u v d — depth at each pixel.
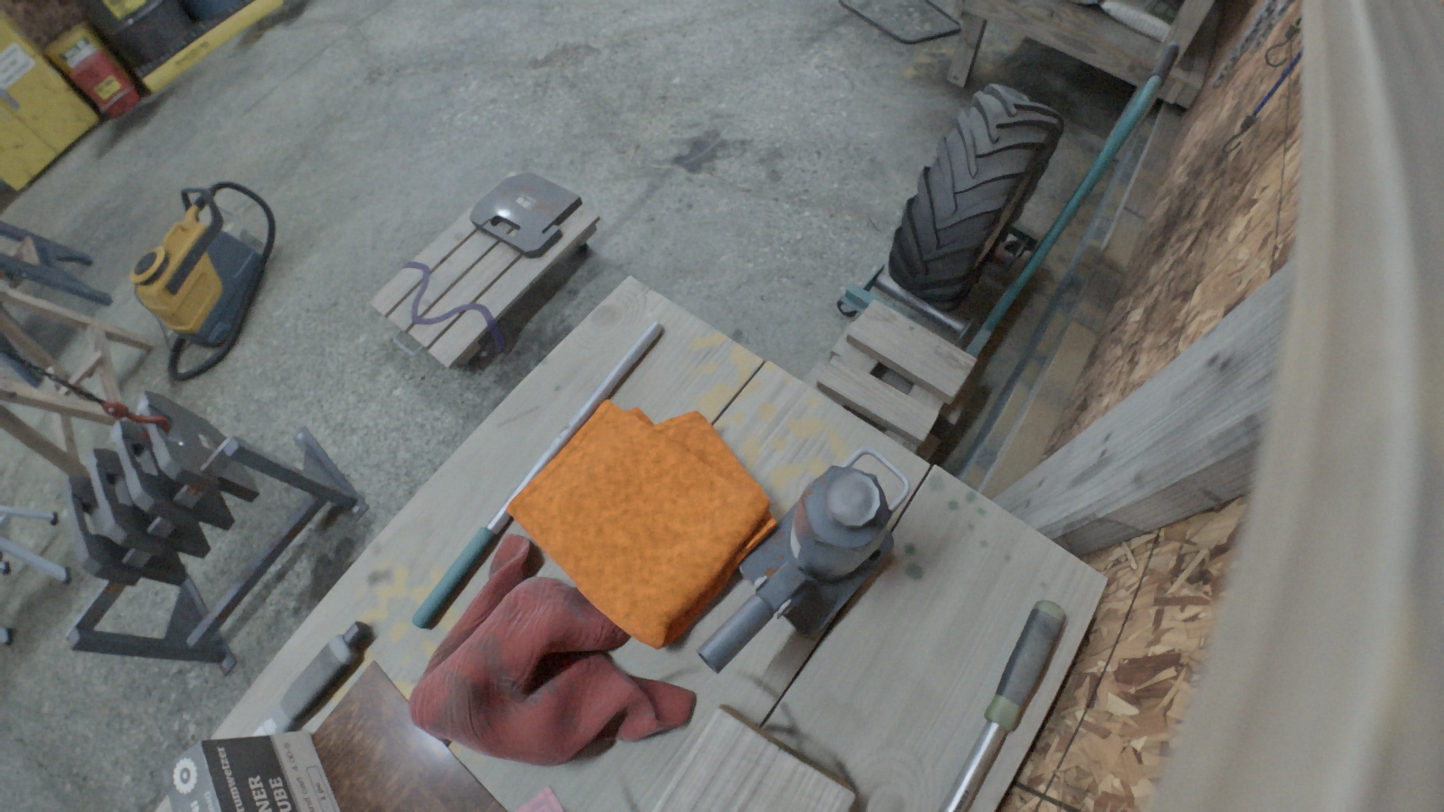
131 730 1.117
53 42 2.259
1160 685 0.356
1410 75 0.064
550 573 0.514
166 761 1.091
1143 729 0.342
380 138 2.203
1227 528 0.389
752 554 0.500
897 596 0.501
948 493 0.545
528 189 1.722
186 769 0.308
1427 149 0.054
